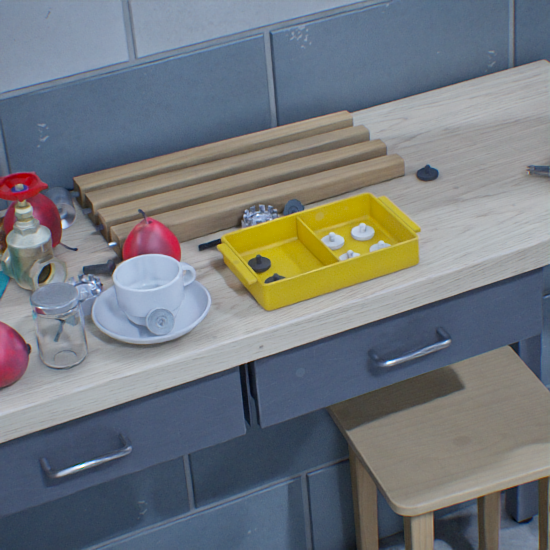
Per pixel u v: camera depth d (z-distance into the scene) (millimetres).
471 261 1997
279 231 2053
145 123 2244
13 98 2142
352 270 1957
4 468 1877
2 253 2075
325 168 2197
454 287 2000
